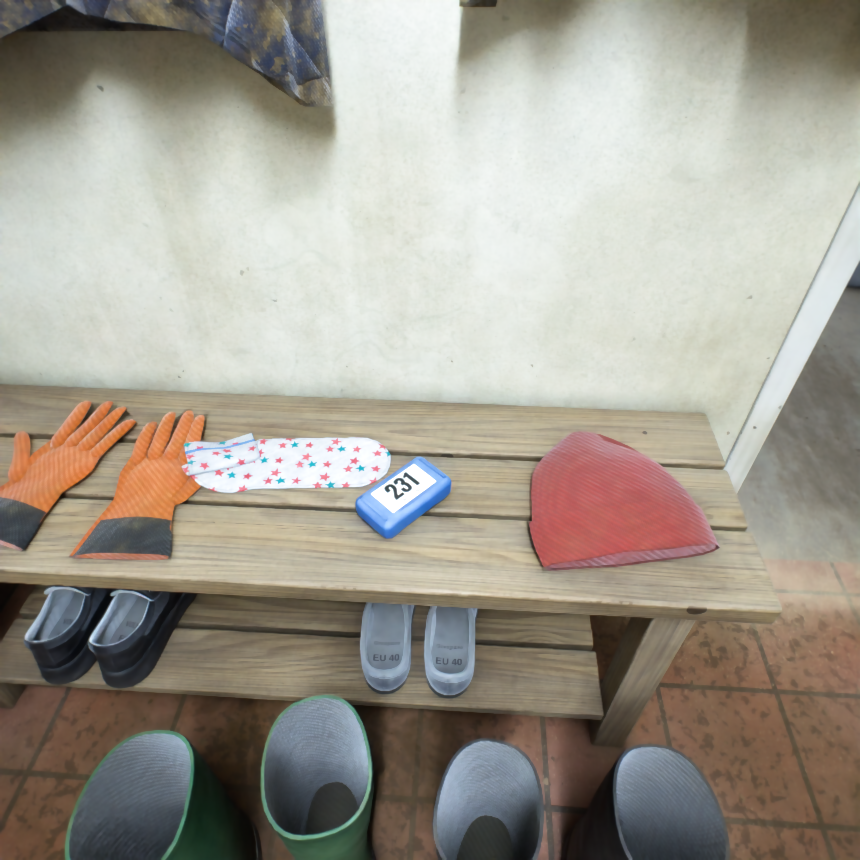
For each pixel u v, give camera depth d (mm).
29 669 943
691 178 662
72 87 635
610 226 704
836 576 1209
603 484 737
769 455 1449
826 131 622
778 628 1128
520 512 749
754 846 881
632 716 893
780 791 933
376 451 820
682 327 791
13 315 840
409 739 985
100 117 654
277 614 1012
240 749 973
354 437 839
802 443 1479
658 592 669
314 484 777
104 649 866
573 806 917
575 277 751
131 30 540
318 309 805
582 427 859
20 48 613
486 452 823
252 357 866
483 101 622
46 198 721
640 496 720
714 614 665
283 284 782
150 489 759
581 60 592
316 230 729
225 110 642
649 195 677
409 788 934
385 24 581
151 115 650
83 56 615
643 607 663
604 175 665
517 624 1001
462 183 680
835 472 1411
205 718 1008
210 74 619
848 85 593
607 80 602
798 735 992
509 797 734
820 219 684
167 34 597
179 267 774
